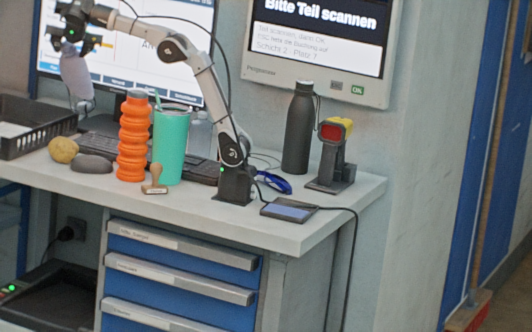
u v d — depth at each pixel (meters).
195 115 3.917
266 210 3.304
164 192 3.368
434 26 3.747
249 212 3.319
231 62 3.835
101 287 3.506
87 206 4.133
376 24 3.573
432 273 4.353
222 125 3.335
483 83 4.385
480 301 4.847
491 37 4.355
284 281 3.272
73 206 4.153
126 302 3.482
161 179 3.432
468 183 4.493
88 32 3.490
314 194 3.508
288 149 3.632
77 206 4.147
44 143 3.611
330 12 3.617
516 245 5.637
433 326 4.538
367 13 3.576
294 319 3.553
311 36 3.654
